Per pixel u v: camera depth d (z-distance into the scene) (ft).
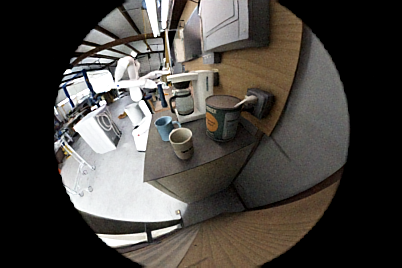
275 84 0.816
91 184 2.613
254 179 1.840
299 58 0.454
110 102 15.758
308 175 0.651
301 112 0.700
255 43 0.675
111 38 6.638
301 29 0.252
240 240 0.277
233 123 1.083
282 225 0.193
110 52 11.699
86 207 1.554
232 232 0.444
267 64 0.801
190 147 0.984
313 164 0.598
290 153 0.930
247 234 0.307
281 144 1.066
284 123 0.962
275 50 0.622
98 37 4.510
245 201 2.455
